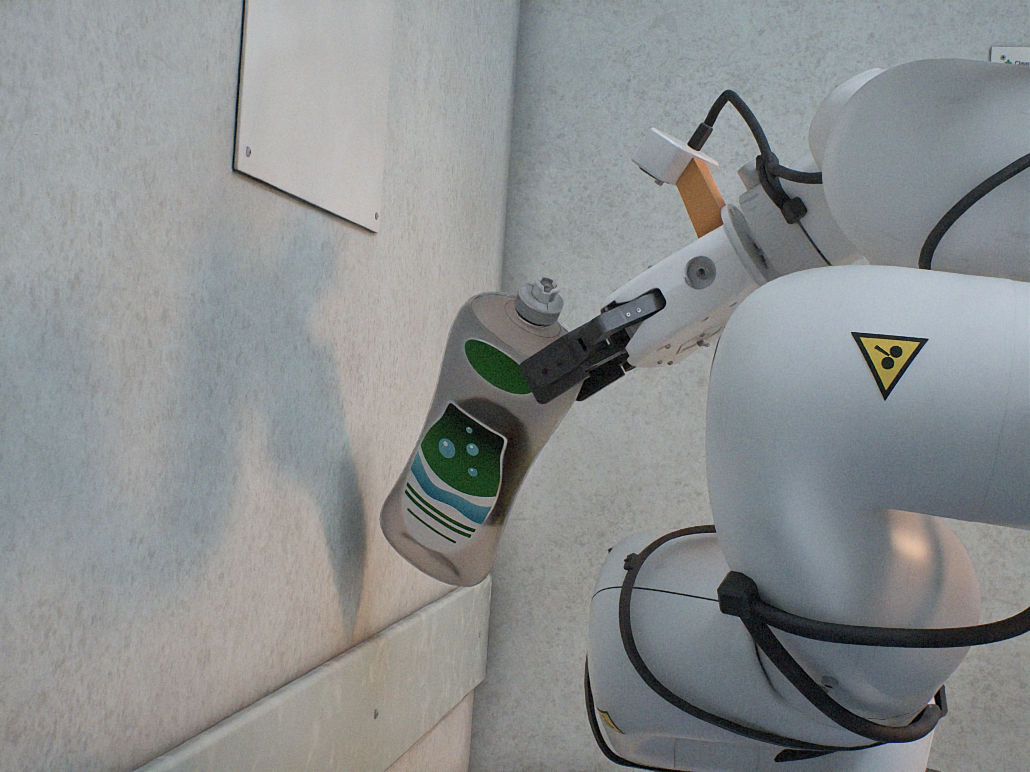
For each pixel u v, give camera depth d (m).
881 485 0.481
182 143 0.750
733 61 1.594
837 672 0.523
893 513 0.527
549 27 1.631
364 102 1.050
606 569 0.655
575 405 1.616
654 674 0.624
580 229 1.620
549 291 0.963
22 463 0.611
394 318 1.187
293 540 0.969
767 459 0.476
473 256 1.476
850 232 0.567
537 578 1.620
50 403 0.631
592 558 1.610
